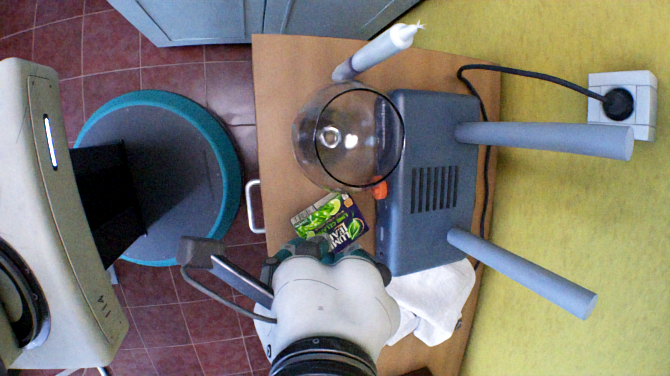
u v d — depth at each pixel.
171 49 0.844
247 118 0.996
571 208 0.334
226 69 0.929
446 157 0.336
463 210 0.366
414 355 0.504
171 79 0.871
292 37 0.303
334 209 0.340
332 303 0.144
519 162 0.421
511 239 0.450
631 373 0.217
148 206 0.718
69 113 0.757
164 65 0.851
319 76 0.324
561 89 0.324
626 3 0.196
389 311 0.156
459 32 0.507
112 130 0.637
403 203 0.330
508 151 0.441
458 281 0.445
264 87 0.307
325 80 0.328
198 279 1.067
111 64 0.778
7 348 0.136
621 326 0.247
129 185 0.678
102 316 0.217
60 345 0.179
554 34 0.313
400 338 0.468
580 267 0.319
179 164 0.725
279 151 0.330
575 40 0.283
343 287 0.153
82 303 0.193
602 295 0.282
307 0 0.581
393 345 0.475
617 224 0.265
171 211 0.745
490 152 0.445
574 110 0.311
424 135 0.318
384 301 0.156
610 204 0.274
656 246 0.211
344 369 0.107
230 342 1.180
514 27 0.378
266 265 0.229
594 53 0.262
